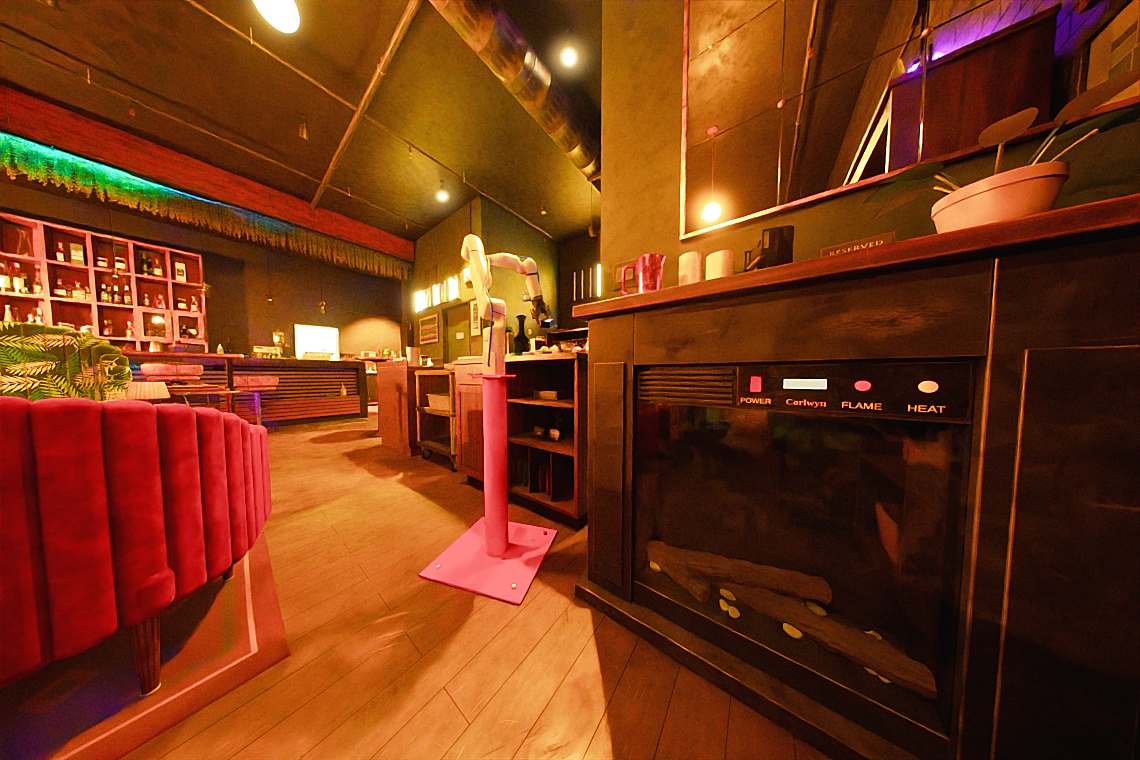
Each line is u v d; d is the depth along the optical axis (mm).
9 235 3759
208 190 3425
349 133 2859
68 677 693
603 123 1182
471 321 4262
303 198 4092
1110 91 363
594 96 2602
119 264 4266
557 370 1935
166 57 2276
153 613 639
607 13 1150
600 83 2486
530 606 909
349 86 2507
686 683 681
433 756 552
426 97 2608
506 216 4410
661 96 1026
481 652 758
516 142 3114
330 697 653
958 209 487
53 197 4005
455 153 3267
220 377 3722
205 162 3398
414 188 3878
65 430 539
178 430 678
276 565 1107
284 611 891
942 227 514
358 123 2753
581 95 2592
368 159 3355
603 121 1182
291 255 6033
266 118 2818
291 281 6045
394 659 740
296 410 4225
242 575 1046
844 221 739
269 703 641
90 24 2062
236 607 902
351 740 576
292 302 6067
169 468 666
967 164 615
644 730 591
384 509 1568
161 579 647
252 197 3720
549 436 1603
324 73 2399
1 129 2488
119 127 2917
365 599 938
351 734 586
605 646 774
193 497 706
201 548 723
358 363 4848
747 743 570
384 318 7550
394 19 2036
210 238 5147
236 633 811
